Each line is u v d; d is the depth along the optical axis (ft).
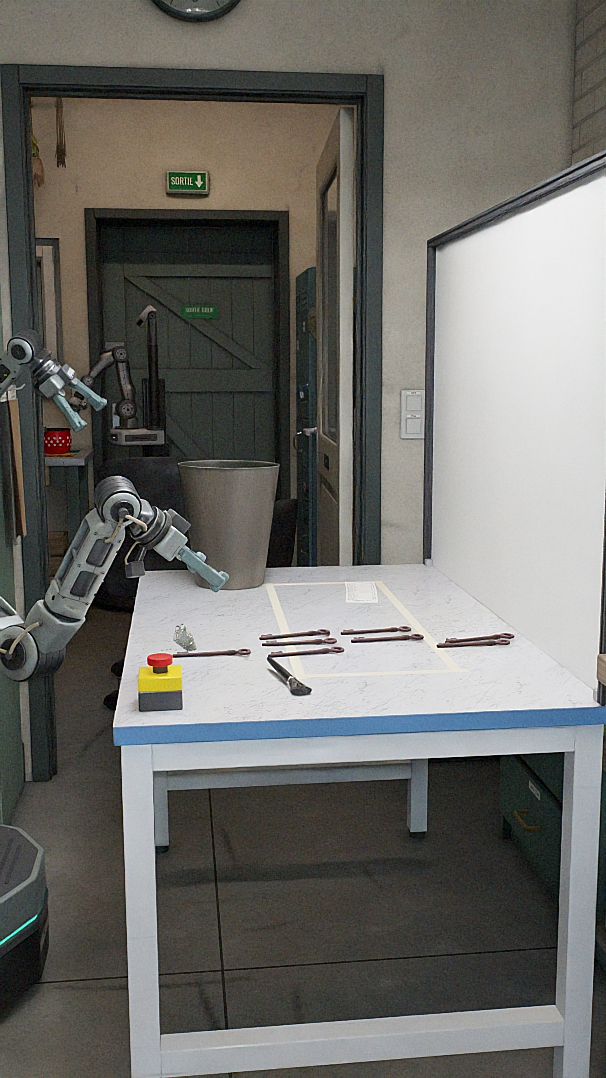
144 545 5.691
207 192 19.183
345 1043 5.690
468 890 8.797
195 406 20.732
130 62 10.199
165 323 20.423
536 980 7.502
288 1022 7.031
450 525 8.800
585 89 10.445
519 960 7.756
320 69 10.413
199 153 19.165
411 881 8.954
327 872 9.119
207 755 5.352
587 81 10.391
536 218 6.549
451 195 10.748
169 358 20.533
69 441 18.580
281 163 19.358
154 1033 5.551
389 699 5.656
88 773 11.369
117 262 20.083
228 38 10.270
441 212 10.762
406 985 7.447
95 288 19.270
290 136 19.304
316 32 10.355
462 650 6.631
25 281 10.351
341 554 11.629
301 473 19.357
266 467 8.262
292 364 19.940
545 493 6.497
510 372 7.127
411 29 10.455
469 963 7.719
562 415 6.181
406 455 11.105
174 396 20.655
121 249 20.056
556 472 6.300
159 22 10.175
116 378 20.410
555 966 7.677
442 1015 5.877
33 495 10.675
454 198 10.756
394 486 11.141
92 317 19.342
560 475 6.235
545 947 7.926
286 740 5.389
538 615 6.674
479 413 7.881
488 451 7.673
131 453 20.727
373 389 10.912
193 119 19.064
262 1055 5.643
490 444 7.620
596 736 5.588
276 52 10.341
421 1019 5.841
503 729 5.520
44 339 19.522
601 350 5.593
